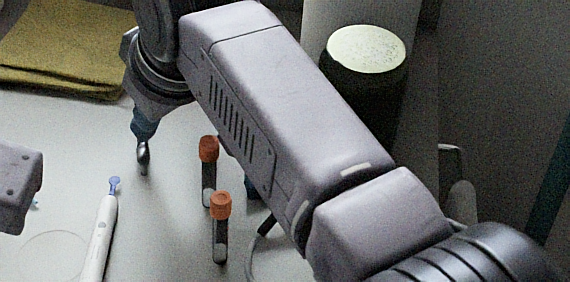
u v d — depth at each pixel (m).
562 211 1.200
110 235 0.748
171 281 0.731
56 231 0.763
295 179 0.494
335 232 0.453
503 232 0.423
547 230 0.933
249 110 0.524
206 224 0.777
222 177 0.819
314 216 0.468
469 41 1.029
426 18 0.995
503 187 1.183
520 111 1.091
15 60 0.898
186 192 0.803
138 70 0.680
